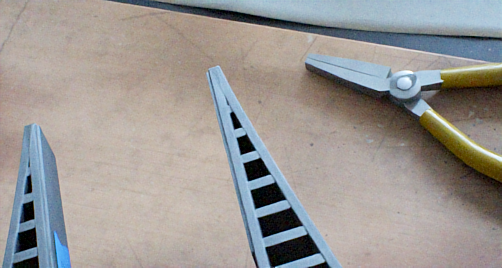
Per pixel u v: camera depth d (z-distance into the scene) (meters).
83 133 0.678
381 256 0.626
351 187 0.645
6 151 0.677
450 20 0.710
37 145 0.440
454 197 0.636
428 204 0.636
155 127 0.675
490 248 0.621
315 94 0.674
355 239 0.631
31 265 0.407
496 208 0.631
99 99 0.687
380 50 0.682
